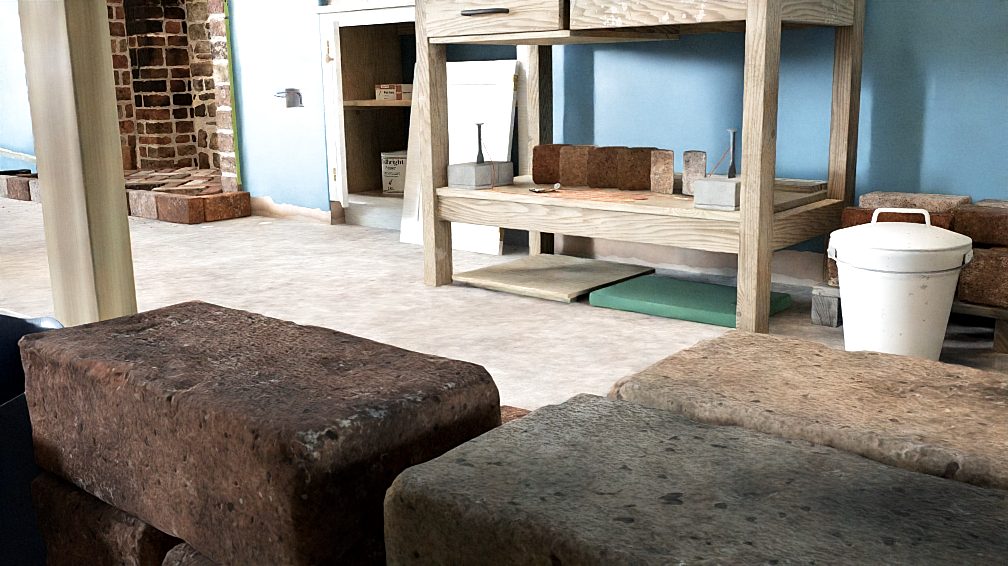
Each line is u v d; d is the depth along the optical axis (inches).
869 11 91.89
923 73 89.73
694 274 107.82
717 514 10.39
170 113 217.32
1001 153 86.64
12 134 215.30
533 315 90.91
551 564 10.10
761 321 81.10
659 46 107.04
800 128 98.29
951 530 9.89
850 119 90.80
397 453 14.03
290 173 153.28
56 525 18.07
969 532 9.84
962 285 77.21
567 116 116.74
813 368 15.41
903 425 12.86
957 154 89.05
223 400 14.32
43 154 34.07
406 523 11.45
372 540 14.04
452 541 10.99
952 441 12.31
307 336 17.74
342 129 127.26
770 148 78.36
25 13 33.13
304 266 116.79
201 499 14.60
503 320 89.28
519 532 10.36
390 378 15.18
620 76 110.96
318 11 140.90
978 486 11.74
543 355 77.93
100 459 16.66
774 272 102.80
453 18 95.27
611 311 91.85
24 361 18.09
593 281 99.28
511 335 84.09
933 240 69.29
